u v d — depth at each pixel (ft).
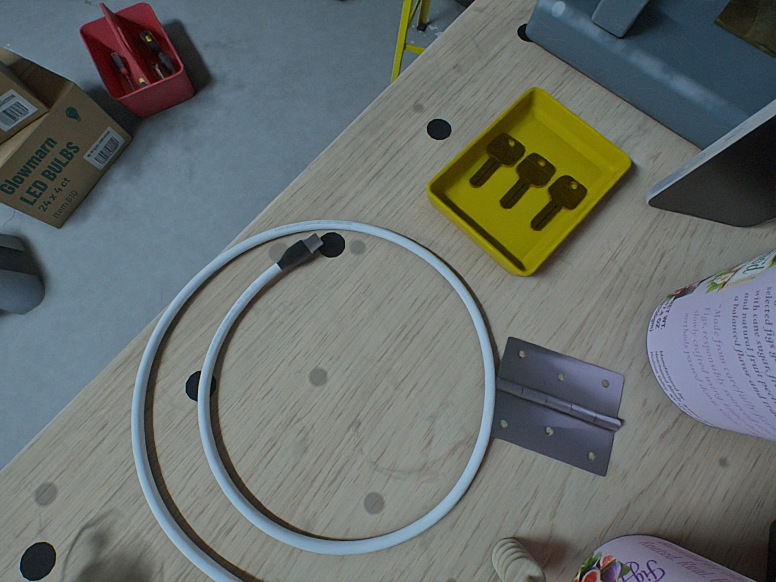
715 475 0.694
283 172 4.114
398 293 0.766
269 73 4.437
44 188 3.561
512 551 0.614
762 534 0.671
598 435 0.700
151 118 4.243
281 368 0.723
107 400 0.700
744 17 0.812
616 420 0.696
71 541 0.642
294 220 0.800
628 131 0.878
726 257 0.804
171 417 0.695
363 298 0.761
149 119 4.239
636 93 0.854
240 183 4.068
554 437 0.698
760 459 0.703
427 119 0.872
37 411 3.438
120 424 0.690
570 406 0.697
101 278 3.765
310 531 0.654
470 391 0.721
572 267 0.790
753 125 0.573
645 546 0.612
